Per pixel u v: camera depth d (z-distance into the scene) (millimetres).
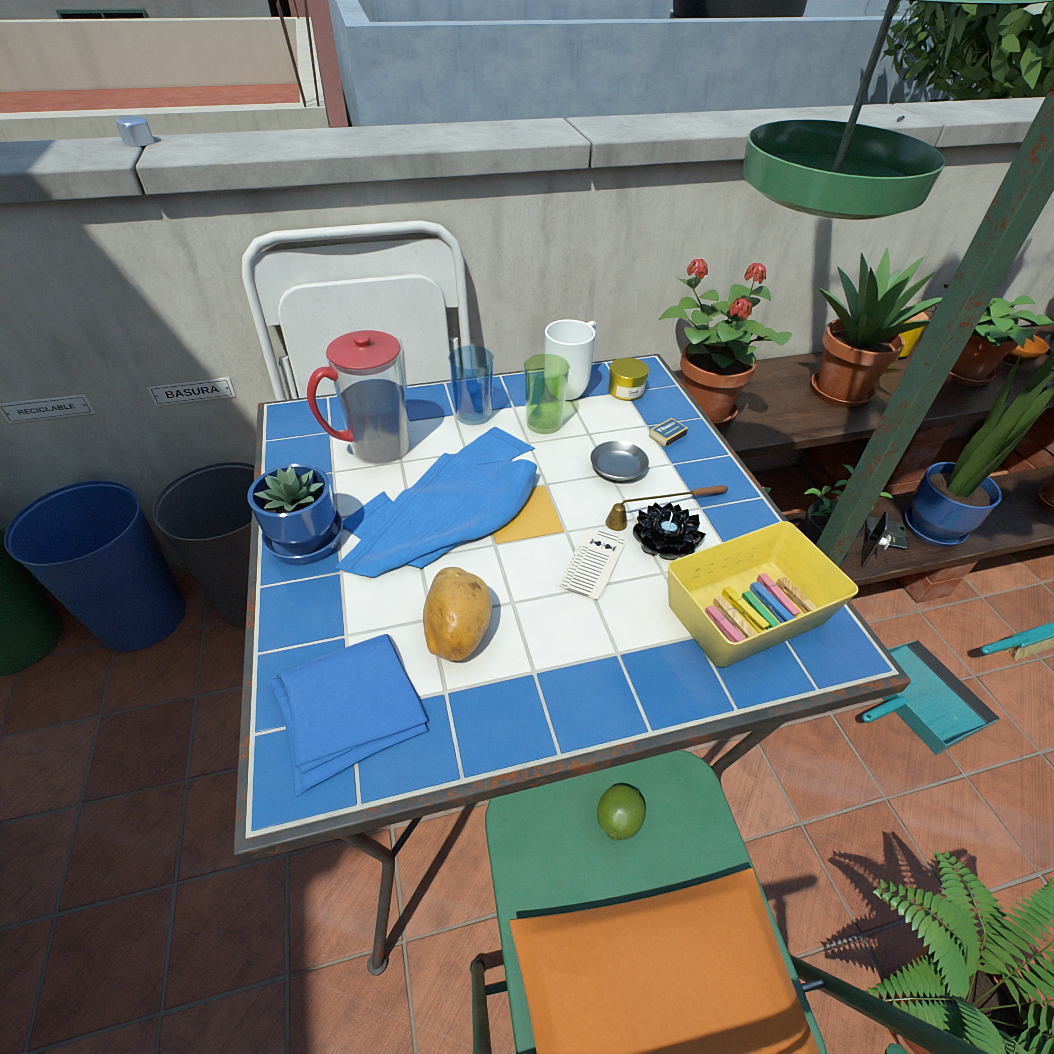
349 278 1304
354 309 1318
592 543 866
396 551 829
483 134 1259
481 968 1069
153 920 1166
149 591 1484
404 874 1230
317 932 1159
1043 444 2001
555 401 1109
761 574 819
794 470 2114
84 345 1278
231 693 1492
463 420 1061
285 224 1218
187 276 1238
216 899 1193
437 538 840
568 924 736
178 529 1499
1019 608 1726
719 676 730
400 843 983
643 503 929
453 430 1041
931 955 1043
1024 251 1743
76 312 1231
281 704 682
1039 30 2599
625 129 1309
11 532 1359
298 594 797
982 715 1489
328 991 1098
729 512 920
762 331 1362
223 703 1474
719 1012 663
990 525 1662
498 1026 1071
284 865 1237
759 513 920
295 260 1251
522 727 679
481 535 860
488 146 1203
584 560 843
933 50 4073
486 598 730
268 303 1276
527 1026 712
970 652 1622
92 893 1194
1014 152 1520
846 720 1481
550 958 707
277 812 612
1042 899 941
